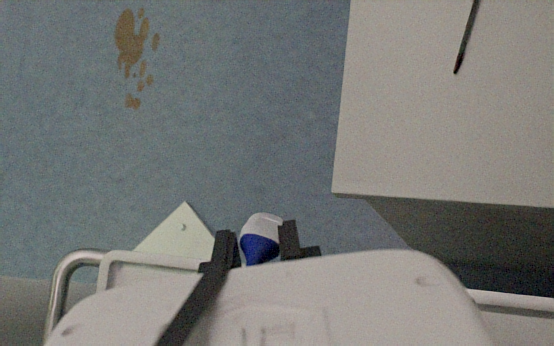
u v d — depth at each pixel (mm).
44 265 1846
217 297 150
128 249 1758
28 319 1023
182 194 1729
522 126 606
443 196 621
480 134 618
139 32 1871
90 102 1888
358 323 128
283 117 1665
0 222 1929
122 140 1826
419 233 959
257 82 1708
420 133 639
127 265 695
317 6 1686
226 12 1779
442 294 136
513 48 621
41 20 2011
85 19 1950
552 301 533
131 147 1811
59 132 1909
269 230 252
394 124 650
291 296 144
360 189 651
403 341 119
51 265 1837
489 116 618
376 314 130
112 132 1843
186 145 1751
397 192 637
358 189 651
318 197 1595
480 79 627
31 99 1969
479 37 635
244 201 1662
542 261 1149
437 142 632
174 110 1783
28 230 1887
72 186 1859
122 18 1898
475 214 711
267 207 1637
